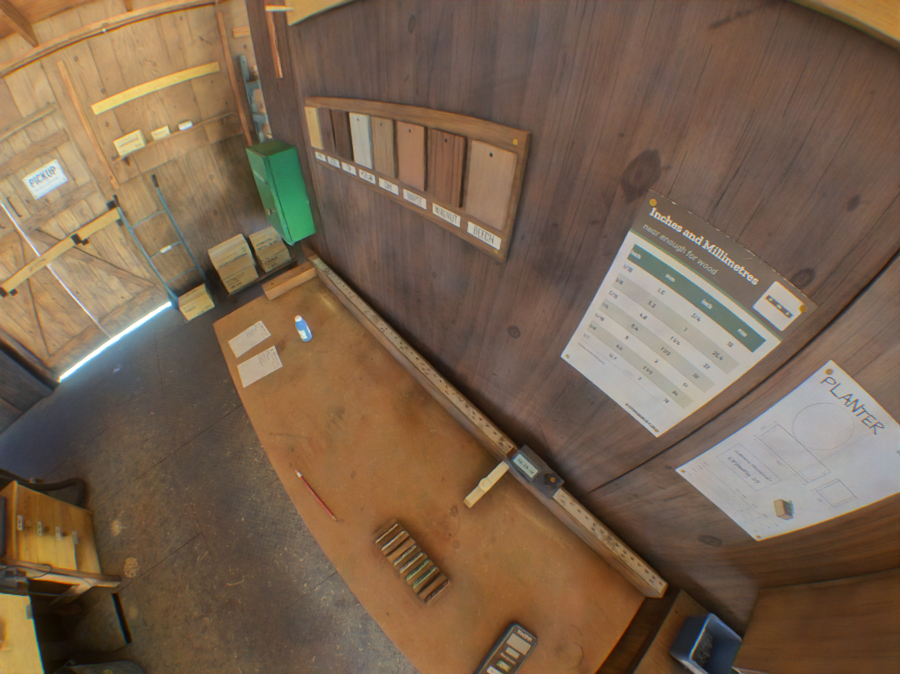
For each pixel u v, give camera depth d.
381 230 0.723
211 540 1.189
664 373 0.341
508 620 0.500
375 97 0.463
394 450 0.745
